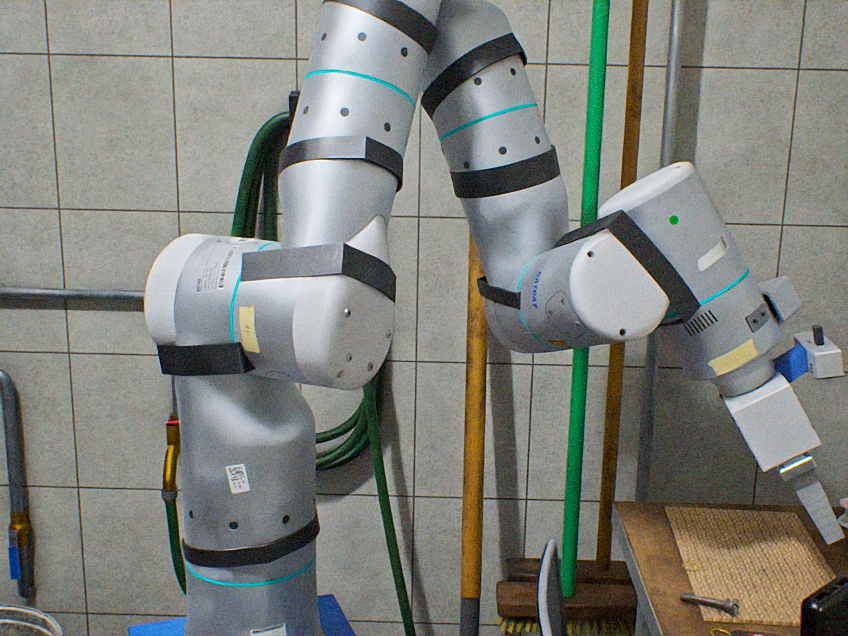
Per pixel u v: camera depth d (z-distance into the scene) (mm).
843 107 1660
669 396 1785
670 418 1795
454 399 1795
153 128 1691
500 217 1001
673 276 928
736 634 900
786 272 1727
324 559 1875
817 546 1104
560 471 1823
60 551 1882
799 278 1729
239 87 1672
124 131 1693
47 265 1752
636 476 1758
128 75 1671
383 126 894
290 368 865
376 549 1868
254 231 1686
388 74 898
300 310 840
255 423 909
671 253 939
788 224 1708
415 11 906
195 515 936
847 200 1696
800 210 1702
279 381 951
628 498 1833
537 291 964
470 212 1025
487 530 1854
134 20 1650
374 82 892
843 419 1789
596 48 1418
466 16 990
